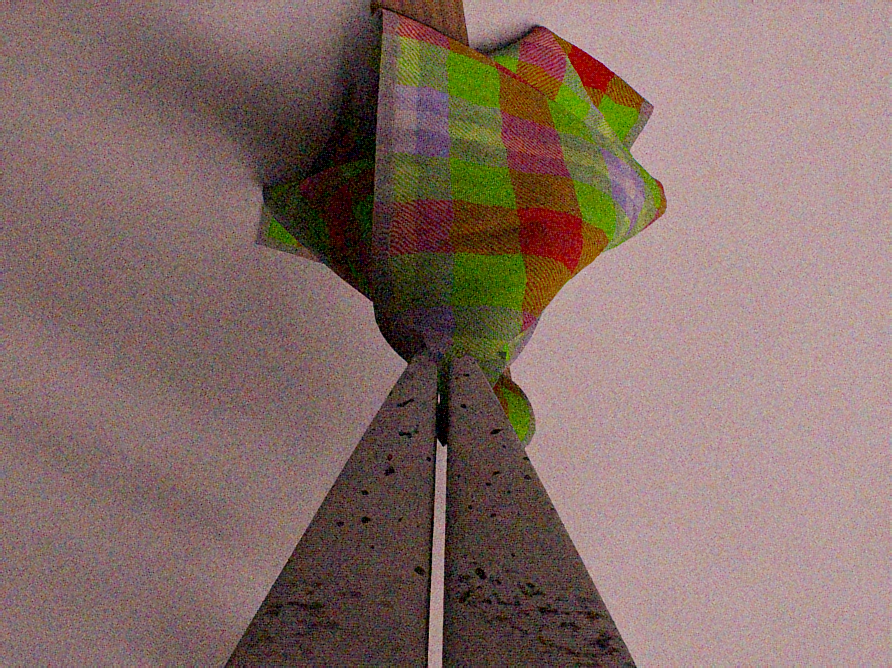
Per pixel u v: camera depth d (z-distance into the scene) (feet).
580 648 0.251
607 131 0.805
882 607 1.245
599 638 0.255
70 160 0.890
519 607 0.266
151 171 0.893
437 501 1.162
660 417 1.054
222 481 1.161
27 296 0.995
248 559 1.255
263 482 1.158
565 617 0.263
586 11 0.776
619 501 1.144
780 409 1.037
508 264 0.487
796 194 0.871
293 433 1.102
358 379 1.043
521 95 0.646
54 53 0.824
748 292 0.942
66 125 0.867
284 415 1.084
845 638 1.292
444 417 0.404
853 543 1.169
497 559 0.286
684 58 0.796
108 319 1.009
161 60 0.823
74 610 1.350
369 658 0.247
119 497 1.190
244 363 1.038
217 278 0.967
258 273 0.960
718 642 1.314
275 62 0.818
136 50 0.818
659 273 0.934
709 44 0.787
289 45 0.808
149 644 1.395
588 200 0.586
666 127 0.836
